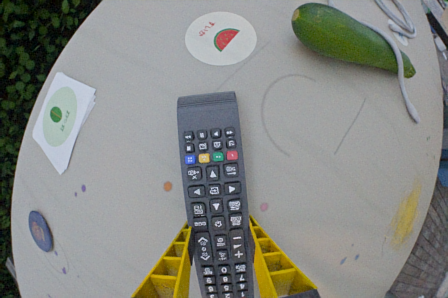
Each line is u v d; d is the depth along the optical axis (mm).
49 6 230
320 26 109
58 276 133
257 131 150
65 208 141
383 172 151
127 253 141
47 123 143
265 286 72
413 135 156
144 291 63
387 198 150
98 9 155
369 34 111
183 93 150
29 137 143
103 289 136
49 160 143
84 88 147
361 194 149
